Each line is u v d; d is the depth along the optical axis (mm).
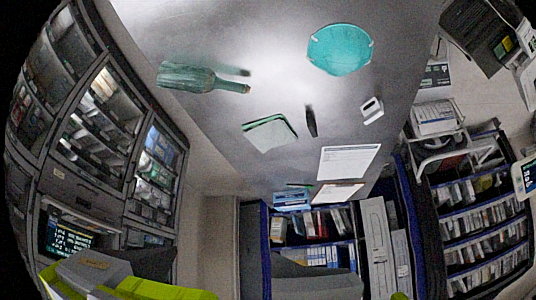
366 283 2209
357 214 2670
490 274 1246
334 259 1966
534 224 1409
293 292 72
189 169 2696
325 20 317
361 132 647
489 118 1801
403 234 1857
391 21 305
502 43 536
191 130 1945
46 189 480
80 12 473
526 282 1004
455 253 1506
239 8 287
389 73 429
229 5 279
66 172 631
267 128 592
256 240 3508
